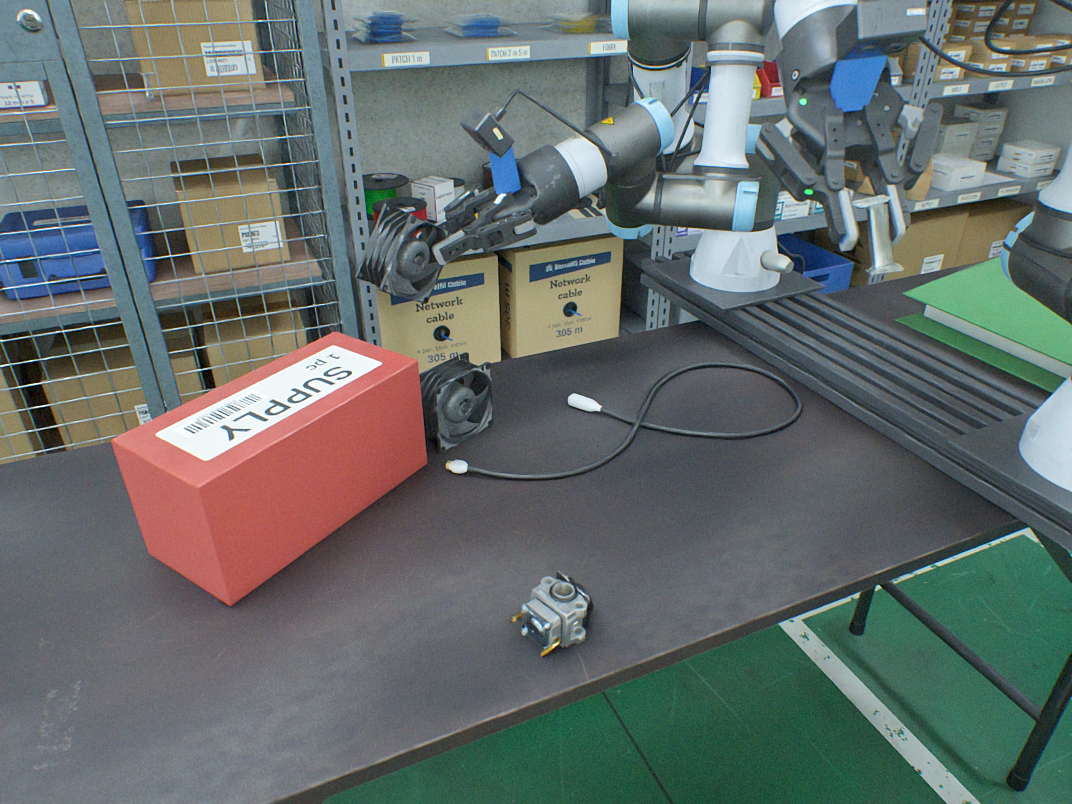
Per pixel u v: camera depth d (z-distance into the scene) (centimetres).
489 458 82.1
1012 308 102.6
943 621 162.6
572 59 237.6
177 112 160.0
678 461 81.5
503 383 95.9
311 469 67.1
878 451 83.0
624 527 72.4
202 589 65.6
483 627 61.9
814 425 87.4
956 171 268.5
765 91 223.3
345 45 169.1
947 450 78.4
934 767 134.0
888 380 88.0
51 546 70.4
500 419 88.7
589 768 134.0
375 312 201.2
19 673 58.2
